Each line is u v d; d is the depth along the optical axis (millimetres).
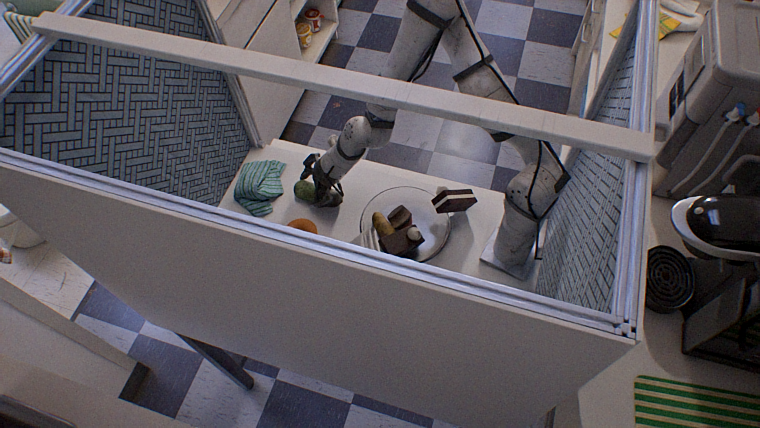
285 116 2397
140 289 962
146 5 973
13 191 701
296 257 568
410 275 533
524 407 803
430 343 676
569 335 513
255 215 1403
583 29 2411
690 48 1217
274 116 2281
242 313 863
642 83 670
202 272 734
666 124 1353
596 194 838
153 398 1903
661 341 1167
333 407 1867
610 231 688
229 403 1886
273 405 1878
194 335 1192
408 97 642
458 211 1377
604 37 1709
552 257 1130
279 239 560
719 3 1119
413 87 651
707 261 1155
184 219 579
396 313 619
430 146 2486
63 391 1029
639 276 523
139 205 590
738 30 1077
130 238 707
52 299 2129
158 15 1012
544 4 3020
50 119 828
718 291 1078
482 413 930
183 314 1028
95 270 951
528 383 691
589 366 568
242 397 1896
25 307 1318
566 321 501
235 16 1777
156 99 1071
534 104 2606
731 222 937
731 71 1008
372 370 913
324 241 557
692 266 1232
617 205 686
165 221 604
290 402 1881
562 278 948
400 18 2994
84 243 811
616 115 835
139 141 1053
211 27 1162
